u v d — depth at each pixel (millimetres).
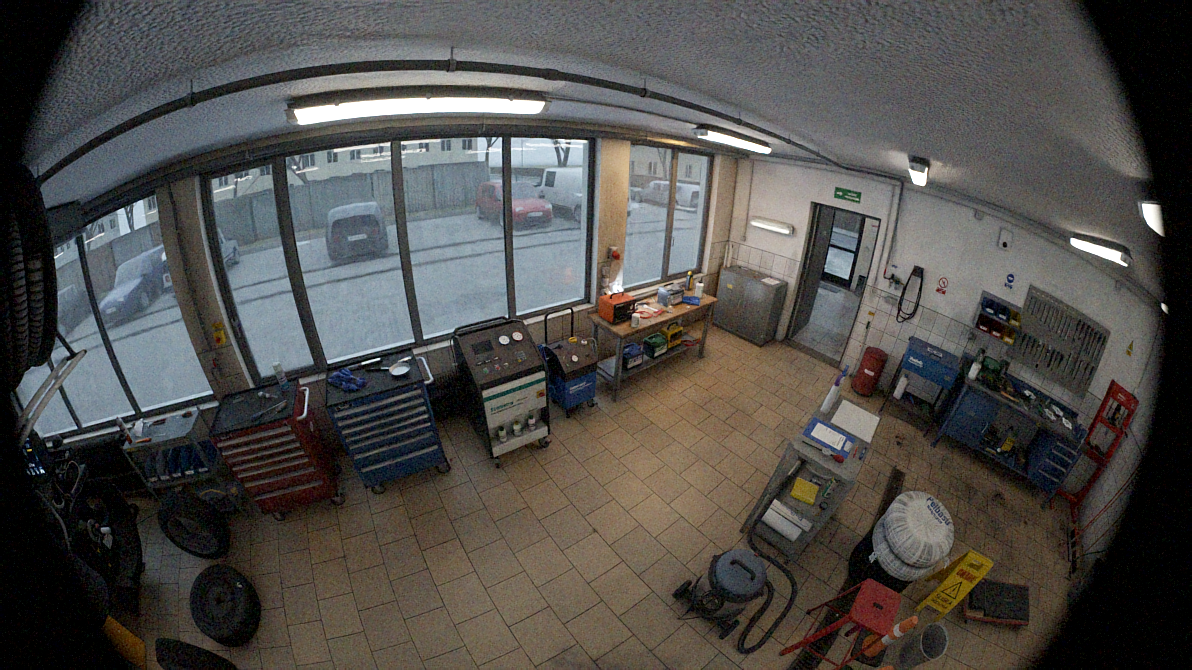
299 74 561
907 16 274
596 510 2212
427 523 1974
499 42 792
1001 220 1713
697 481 2434
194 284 1395
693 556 1822
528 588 1623
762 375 3783
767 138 2593
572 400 3094
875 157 2036
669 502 2262
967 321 2253
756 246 4582
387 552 1688
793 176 3851
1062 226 797
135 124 266
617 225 3545
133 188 778
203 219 1377
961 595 673
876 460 2320
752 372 3850
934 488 1794
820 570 1521
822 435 1632
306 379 2190
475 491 2302
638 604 1531
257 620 821
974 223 2023
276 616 942
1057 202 536
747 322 4496
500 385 2310
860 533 1690
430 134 2118
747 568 1259
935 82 443
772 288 4075
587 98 1707
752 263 4696
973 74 299
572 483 2443
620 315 3212
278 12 322
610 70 1112
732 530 1977
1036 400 1267
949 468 1919
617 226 3550
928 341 2712
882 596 819
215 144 1121
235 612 721
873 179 2974
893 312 3079
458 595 1514
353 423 1817
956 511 1462
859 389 3265
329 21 443
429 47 759
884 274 3074
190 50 252
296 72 553
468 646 1212
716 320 4944
